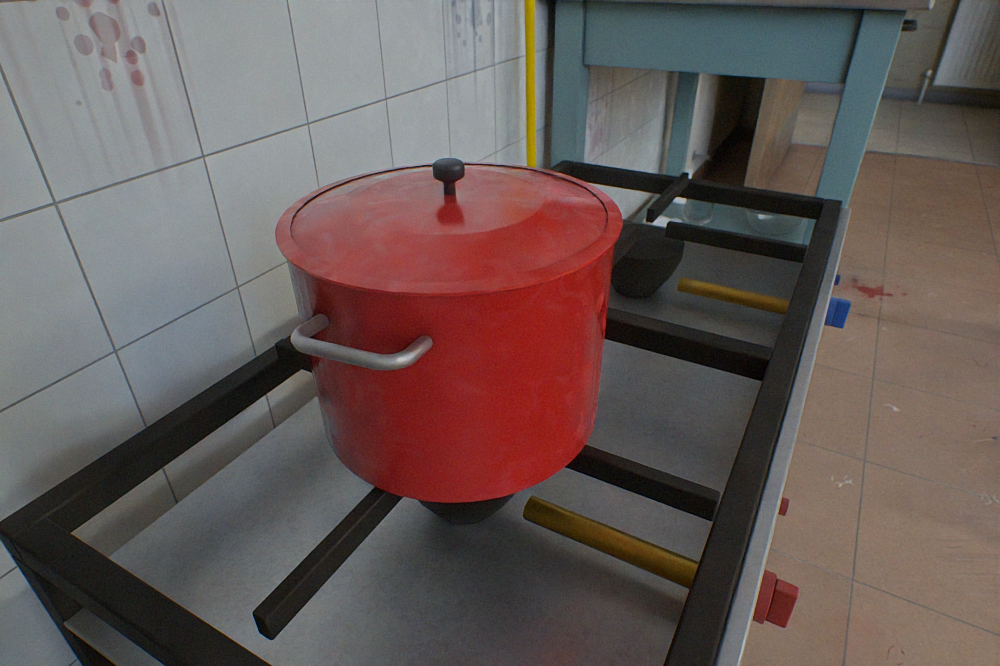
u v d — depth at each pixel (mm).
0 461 545
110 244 580
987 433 1383
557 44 1185
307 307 399
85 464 614
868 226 2364
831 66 999
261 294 755
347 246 382
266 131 701
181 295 659
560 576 523
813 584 1068
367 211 415
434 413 393
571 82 1206
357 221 403
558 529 532
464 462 416
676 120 2048
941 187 2713
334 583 520
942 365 1601
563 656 465
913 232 2311
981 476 1274
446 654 468
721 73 1082
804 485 1260
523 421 410
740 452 509
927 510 1201
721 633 380
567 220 410
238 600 508
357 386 401
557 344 392
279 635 482
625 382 749
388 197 434
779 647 975
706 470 625
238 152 676
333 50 756
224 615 497
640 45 1125
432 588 515
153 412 666
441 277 353
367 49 805
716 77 2612
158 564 539
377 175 503
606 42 1151
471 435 404
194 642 377
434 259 365
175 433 545
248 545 554
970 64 3768
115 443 636
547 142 1343
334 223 409
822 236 869
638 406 711
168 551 550
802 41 1003
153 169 598
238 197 690
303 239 401
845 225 926
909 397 1493
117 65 546
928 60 3963
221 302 706
